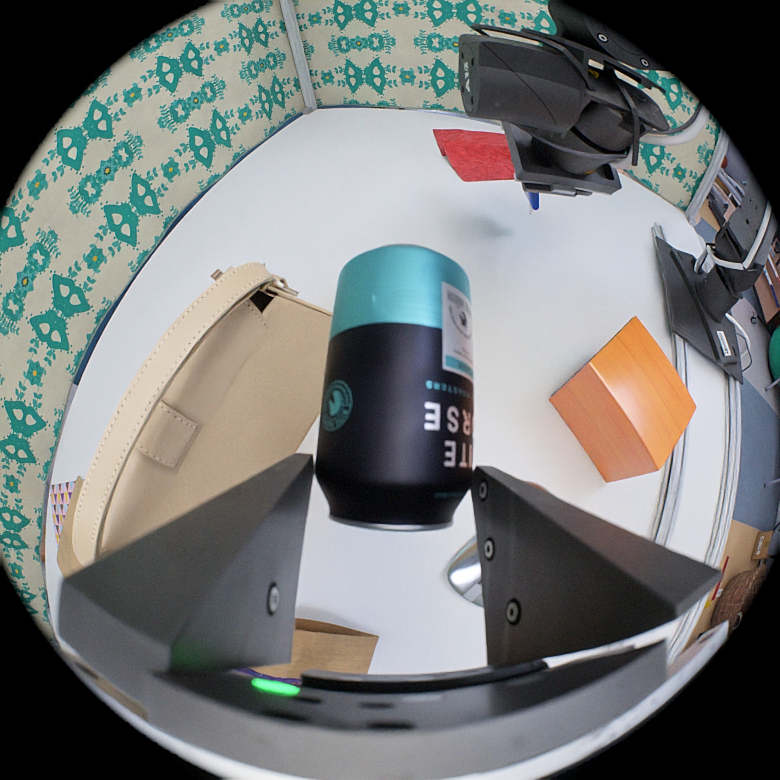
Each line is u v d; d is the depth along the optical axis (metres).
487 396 0.280
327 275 0.342
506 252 0.337
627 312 0.300
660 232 0.325
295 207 0.395
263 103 0.440
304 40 0.355
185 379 0.150
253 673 0.159
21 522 0.187
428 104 0.497
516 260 0.332
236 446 0.203
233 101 0.374
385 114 0.509
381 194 0.389
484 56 0.082
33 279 0.196
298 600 0.229
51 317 0.259
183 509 0.172
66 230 0.220
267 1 0.179
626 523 0.224
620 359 0.195
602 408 0.204
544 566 0.058
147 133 0.266
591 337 0.292
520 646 0.055
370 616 0.221
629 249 0.336
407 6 0.232
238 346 0.172
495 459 0.261
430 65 0.391
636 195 0.389
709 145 0.172
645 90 0.192
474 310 0.312
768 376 1.008
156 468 0.143
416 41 0.331
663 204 0.385
